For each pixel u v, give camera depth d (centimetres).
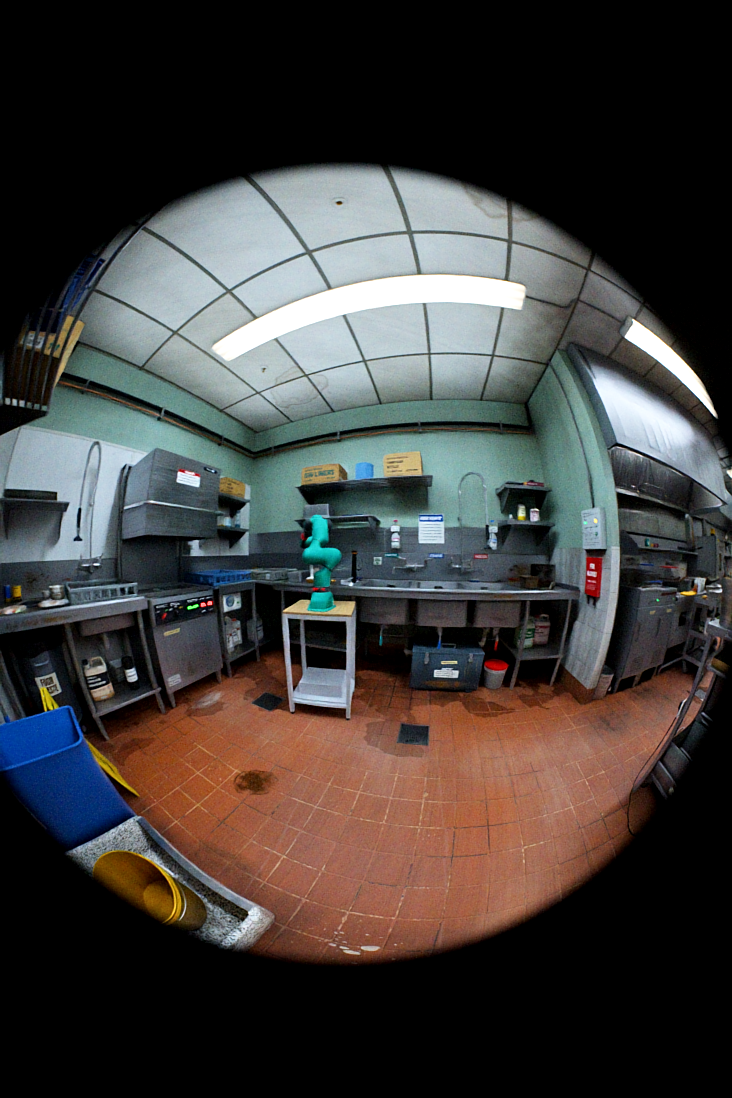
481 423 190.9
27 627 31.6
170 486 122.5
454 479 212.3
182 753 81.1
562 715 89.5
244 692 160.8
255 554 294.5
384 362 159.7
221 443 231.0
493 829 36.0
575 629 122.9
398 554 233.1
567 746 62.1
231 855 30.0
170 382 143.5
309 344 136.8
